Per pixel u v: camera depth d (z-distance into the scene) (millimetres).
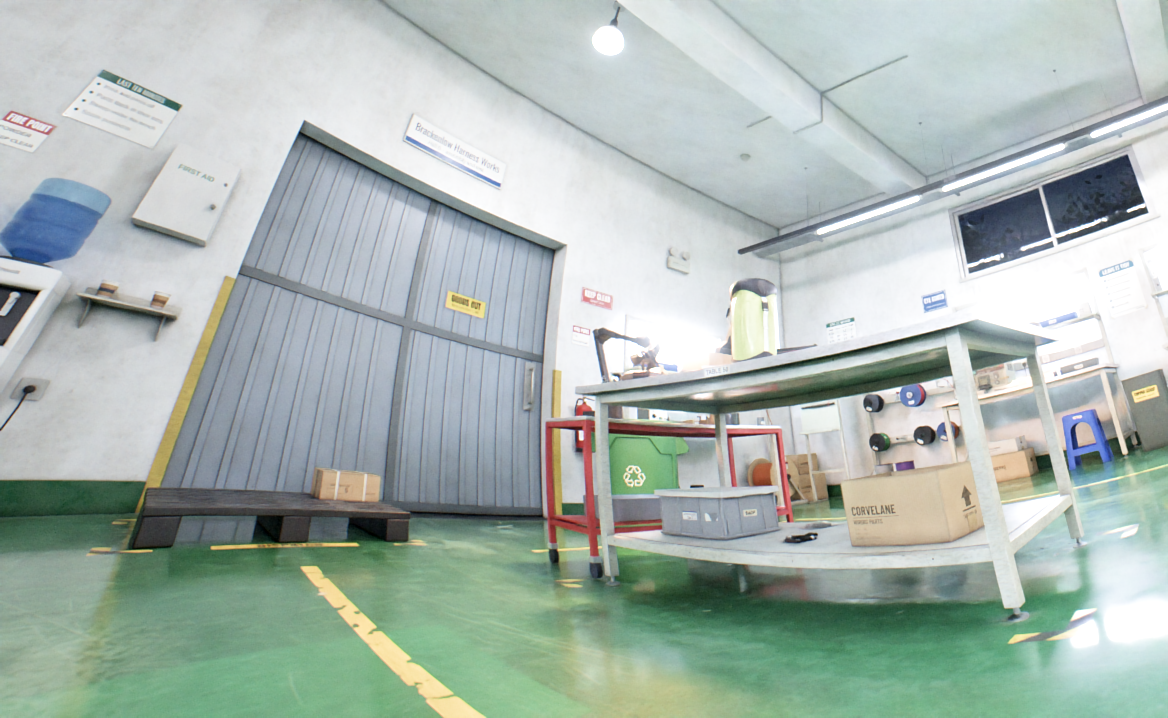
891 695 572
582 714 372
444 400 2158
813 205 6364
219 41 1161
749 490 1507
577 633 675
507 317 2967
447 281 2574
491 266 3006
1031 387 4145
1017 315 5211
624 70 3775
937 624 919
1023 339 1701
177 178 841
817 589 1281
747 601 1124
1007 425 4680
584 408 2987
